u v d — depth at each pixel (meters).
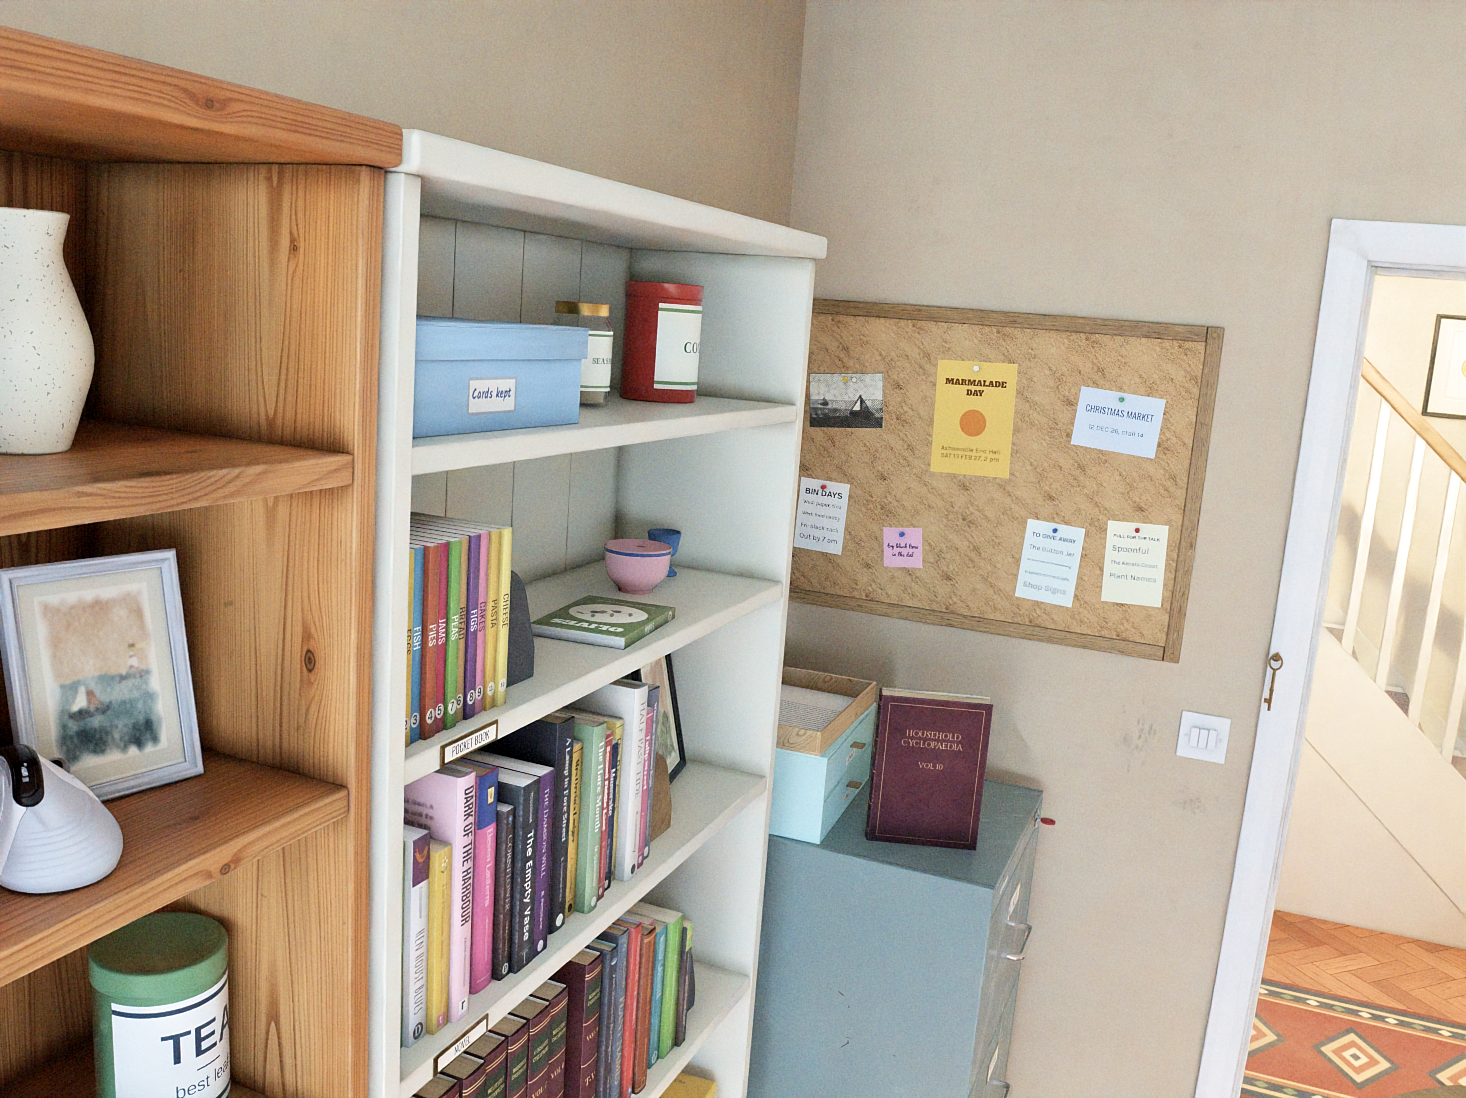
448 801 1.093
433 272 1.365
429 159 0.881
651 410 1.443
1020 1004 2.443
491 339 1.064
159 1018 0.905
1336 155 2.025
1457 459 3.742
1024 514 2.297
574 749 1.307
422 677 1.021
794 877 1.979
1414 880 3.963
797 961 1.998
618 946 1.478
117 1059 0.908
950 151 2.272
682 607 1.565
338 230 0.856
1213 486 2.173
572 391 1.200
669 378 1.569
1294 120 2.042
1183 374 2.154
